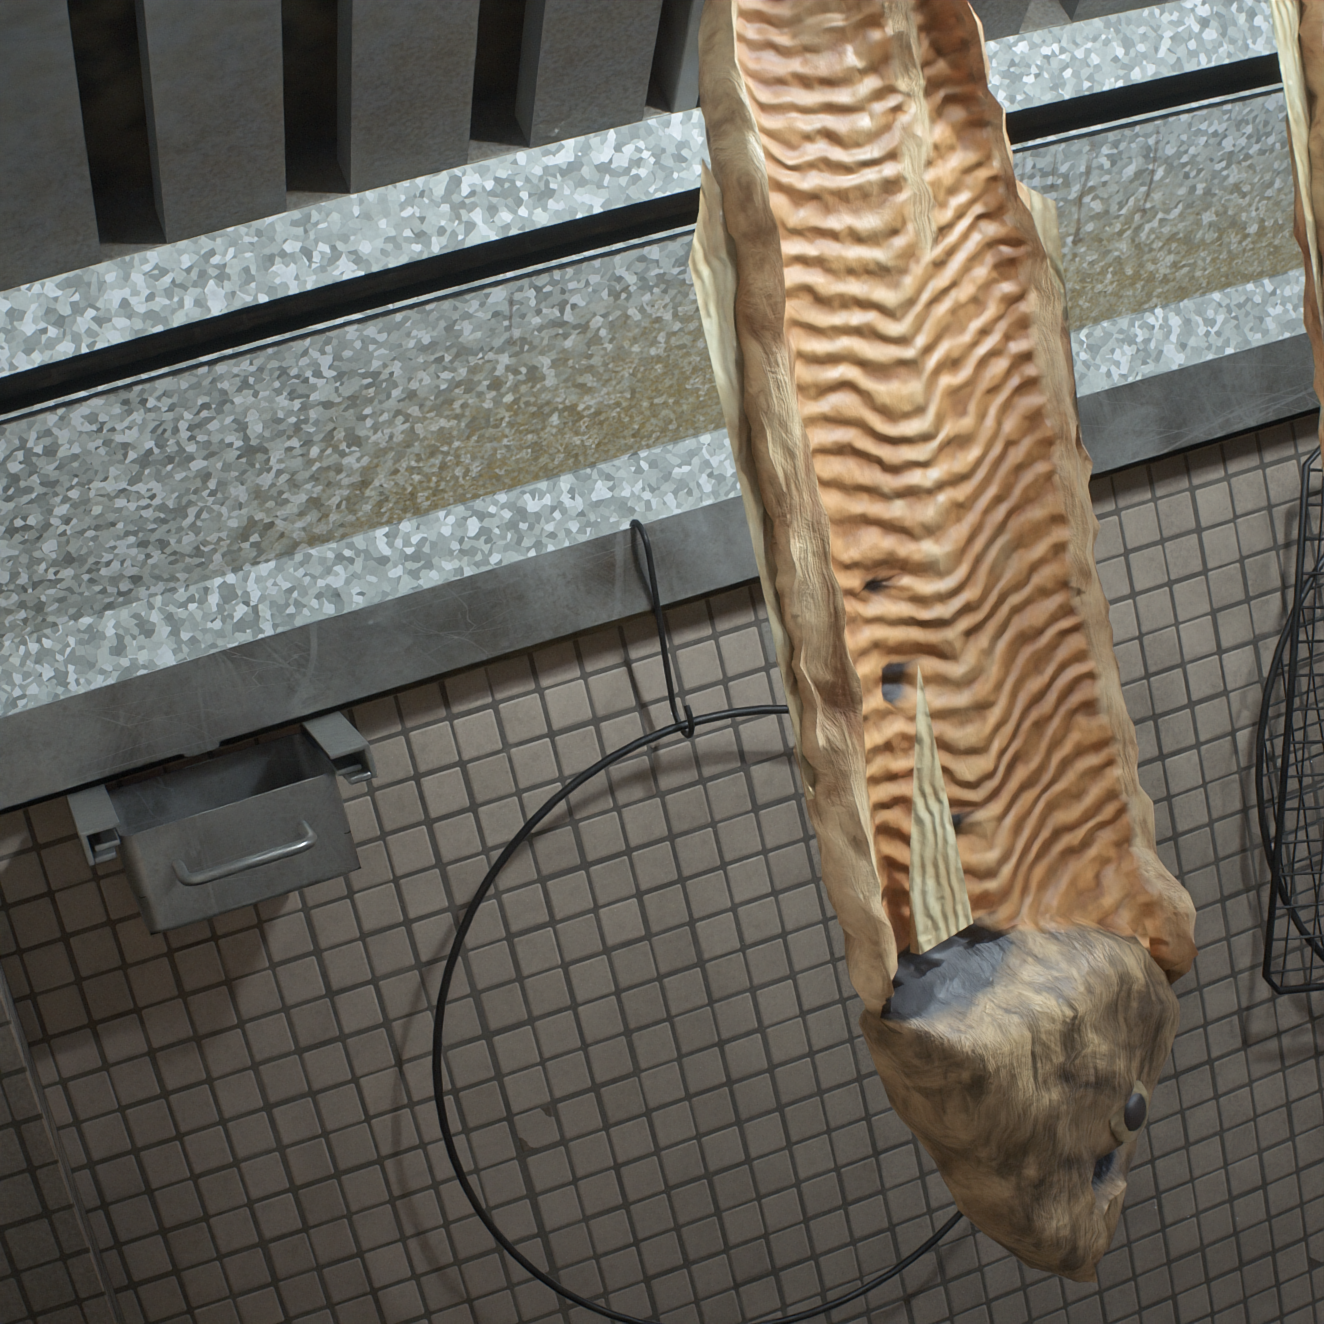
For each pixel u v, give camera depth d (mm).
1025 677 767
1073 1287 1408
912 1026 738
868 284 707
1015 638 761
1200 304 1304
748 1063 1314
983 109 728
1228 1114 1418
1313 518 1360
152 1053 1213
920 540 727
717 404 1218
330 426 1128
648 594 1215
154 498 1117
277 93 972
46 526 1102
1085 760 790
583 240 1157
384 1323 1279
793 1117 1329
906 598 727
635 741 1224
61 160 955
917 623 732
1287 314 1322
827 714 704
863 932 718
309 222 1048
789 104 685
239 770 1192
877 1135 1347
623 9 1008
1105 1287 1415
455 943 1214
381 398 1128
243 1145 1236
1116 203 1222
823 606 694
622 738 1258
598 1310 1276
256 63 949
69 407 1057
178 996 1211
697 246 664
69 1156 1209
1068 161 1186
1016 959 761
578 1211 1300
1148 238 1251
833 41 690
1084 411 1270
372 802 1224
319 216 1049
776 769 1287
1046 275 749
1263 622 1362
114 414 1070
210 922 1210
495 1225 1250
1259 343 1319
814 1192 1342
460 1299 1289
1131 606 1333
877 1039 747
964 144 731
